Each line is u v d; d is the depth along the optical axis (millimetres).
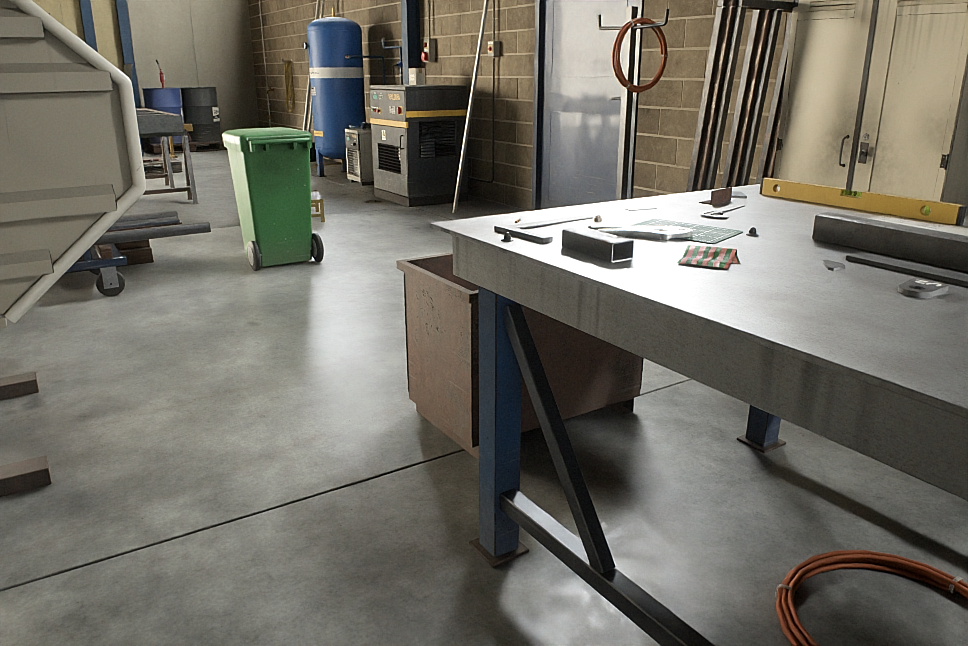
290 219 4833
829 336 1049
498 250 1592
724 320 1117
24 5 1866
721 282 1319
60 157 2039
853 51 3446
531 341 1710
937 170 3228
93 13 11655
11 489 2243
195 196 7257
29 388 2948
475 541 2018
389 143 7155
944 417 882
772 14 3651
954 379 900
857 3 3386
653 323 1284
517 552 1971
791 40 3707
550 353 2493
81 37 11658
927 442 906
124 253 4907
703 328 1188
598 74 5775
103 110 2065
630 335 1341
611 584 1555
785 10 3710
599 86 5791
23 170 1999
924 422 905
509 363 1789
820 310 1164
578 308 1456
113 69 2020
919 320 1117
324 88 8668
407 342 2707
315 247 4953
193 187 7239
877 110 3402
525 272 1590
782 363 1070
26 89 1919
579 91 6000
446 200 7251
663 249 1563
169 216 4732
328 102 8712
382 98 7105
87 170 2085
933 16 3121
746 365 1127
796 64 3714
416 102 6786
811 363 1029
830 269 1400
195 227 4464
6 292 2057
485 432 1869
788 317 1131
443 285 2344
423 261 2647
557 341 2495
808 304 1194
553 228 1771
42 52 1947
